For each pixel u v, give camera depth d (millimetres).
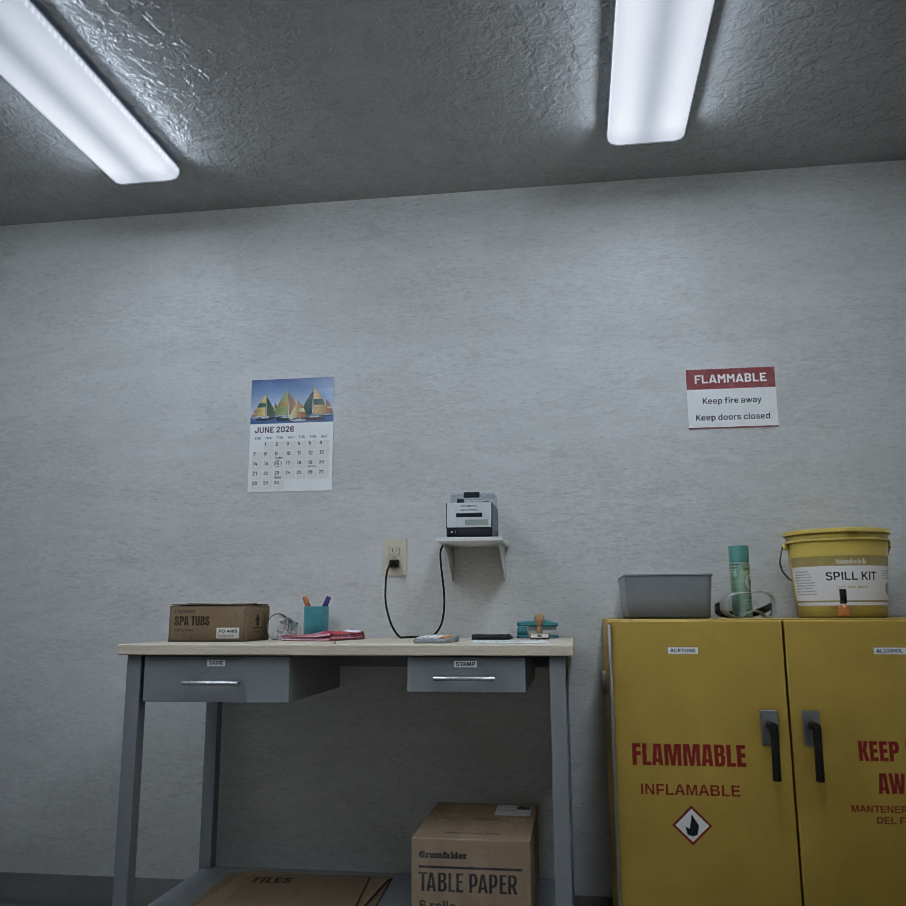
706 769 2146
